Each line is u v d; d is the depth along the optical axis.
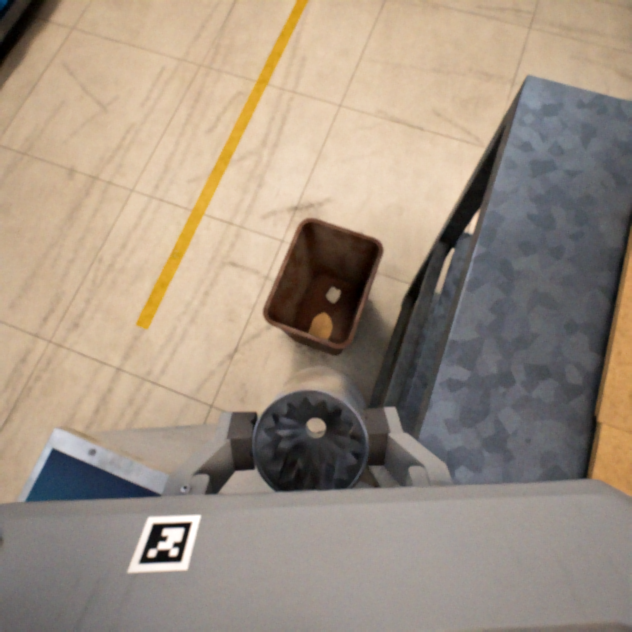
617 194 0.401
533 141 0.420
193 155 1.441
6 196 1.421
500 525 0.105
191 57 1.557
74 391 1.233
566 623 0.085
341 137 1.440
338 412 0.162
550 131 0.422
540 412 0.349
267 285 1.303
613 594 0.090
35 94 1.534
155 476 0.452
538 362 0.360
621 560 0.097
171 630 0.083
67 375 1.247
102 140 1.470
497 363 0.361
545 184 0.407
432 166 1.398
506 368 0.360
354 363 1.228
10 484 1.168
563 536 0.102
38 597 0.089
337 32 1.566
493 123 1.435
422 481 0.127
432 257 0.783
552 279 0.380
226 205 1.384
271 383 1.220
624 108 0.427
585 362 0.359
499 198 0.404
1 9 1.465
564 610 0.087
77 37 1.602
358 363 1.227
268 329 1.264
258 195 1.390
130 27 1.607
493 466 0.339
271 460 0.152
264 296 1.293
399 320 1.139
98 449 0.462
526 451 0.341
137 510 0.108
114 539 0.101
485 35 1.539
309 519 0.106
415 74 1.502
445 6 1.583
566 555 0.098
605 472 0.323
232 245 1.344
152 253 1.346
